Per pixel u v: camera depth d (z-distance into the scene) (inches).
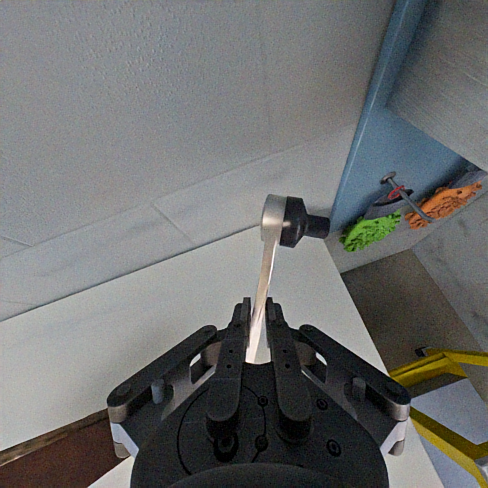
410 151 13.60
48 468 8.06
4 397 14.56
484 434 23.66
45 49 5.66
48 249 12.22
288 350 3.74
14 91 6.17
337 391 3.81
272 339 4.06
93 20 5.48
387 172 14.95
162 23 5.90
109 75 6.50
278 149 11.06
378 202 16.52
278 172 12.55
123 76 6.62
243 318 5.26
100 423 10.70
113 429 2.99
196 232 15.39
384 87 8.99
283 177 13.07
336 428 2.63
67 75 6.22
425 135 12.65
